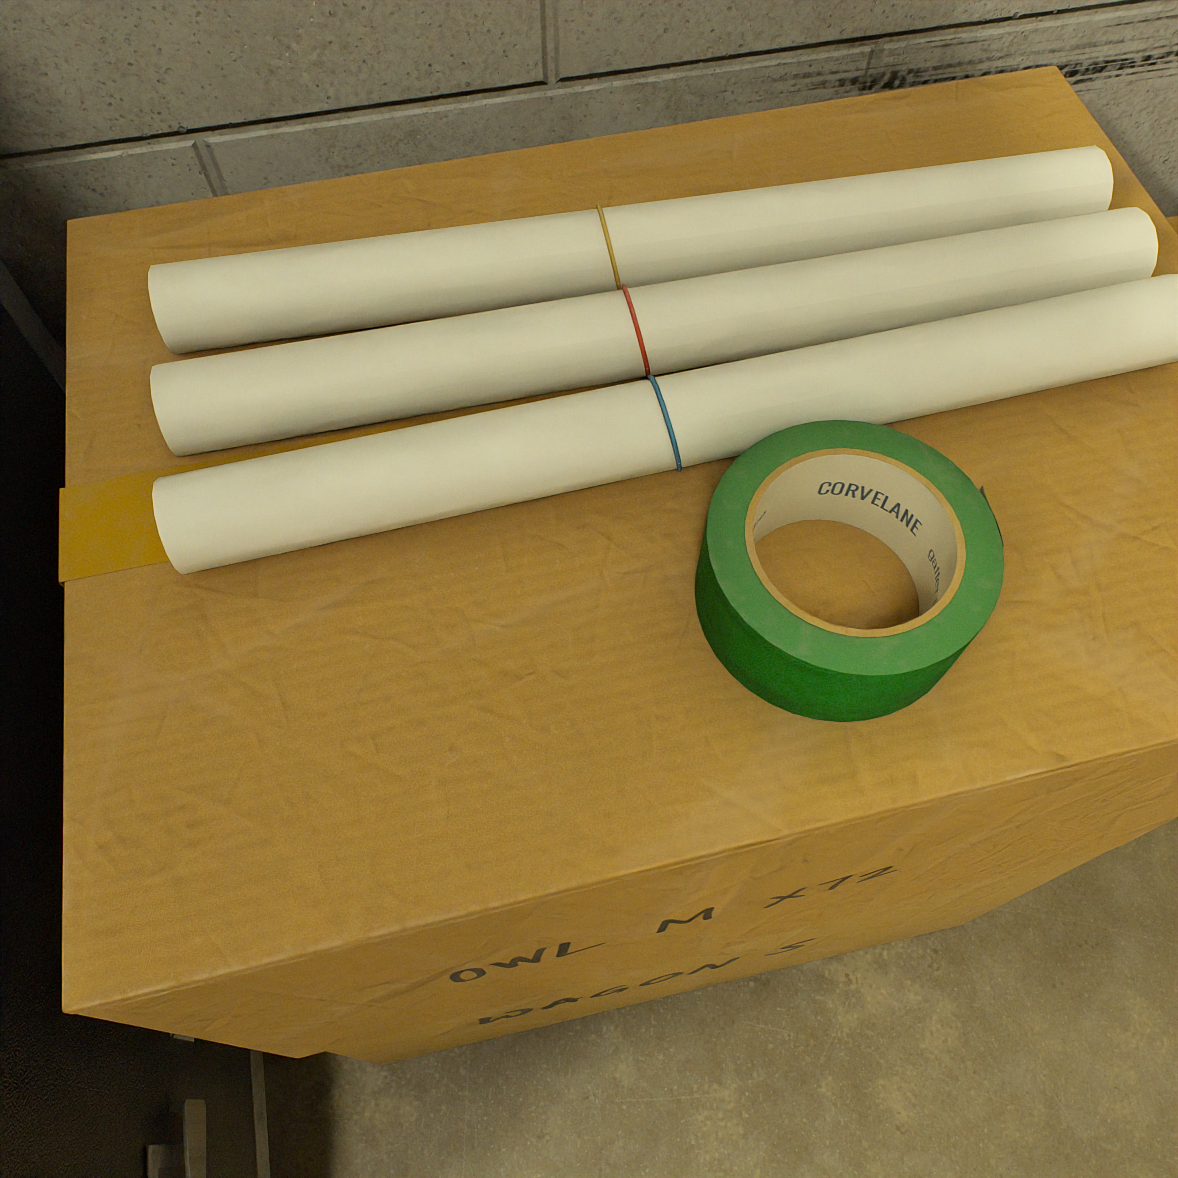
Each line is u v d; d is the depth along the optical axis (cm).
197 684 39.4
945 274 45.1
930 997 92.0
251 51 52.6
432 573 41.8
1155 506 43.7
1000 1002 91.8
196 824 36.8
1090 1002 91.8
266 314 44.9
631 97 60.0
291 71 54.0
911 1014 91.3
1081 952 93.9
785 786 37.6
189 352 47.4
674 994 91.5
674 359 44.6
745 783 37.7
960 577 36.4
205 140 56.4
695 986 89.1
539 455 40.4
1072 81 66.3
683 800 37.4
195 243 50.7
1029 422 45.8
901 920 78.6
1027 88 56.9
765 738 38.5
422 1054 88.1
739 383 41.6
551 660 40.0
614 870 36.1
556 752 38.2
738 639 37.1
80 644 40.2
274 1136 86.3
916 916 78.4
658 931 50.3
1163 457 44.9
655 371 45.2
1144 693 39.5
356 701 39.1
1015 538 42.8
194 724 38.6
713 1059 89.4
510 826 36.9
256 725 38.6
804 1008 91.4
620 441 40.9
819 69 61.2
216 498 38.8
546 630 40.6
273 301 44.7
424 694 39.3
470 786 37.6
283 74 54.0
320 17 51.8
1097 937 94.5
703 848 36.5
